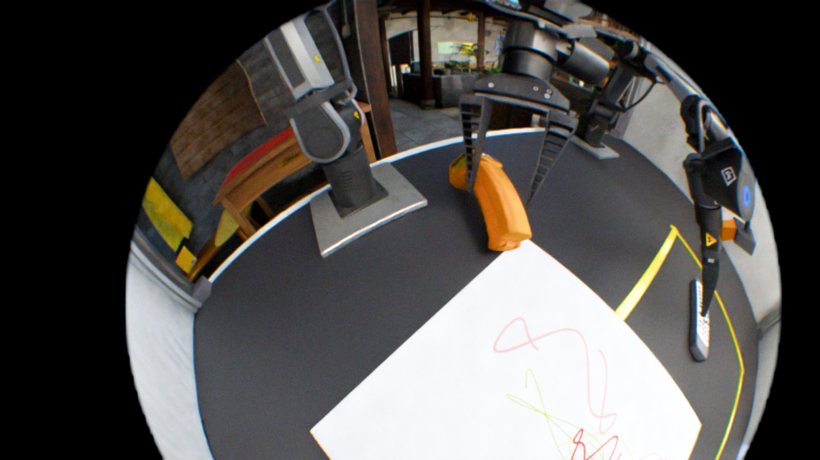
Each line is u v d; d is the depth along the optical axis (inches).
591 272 9.71
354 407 7.20
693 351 7.28
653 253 10.57
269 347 8.07
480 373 7.82
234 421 6.14
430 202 11.63
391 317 8.77
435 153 14.33
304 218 11.67
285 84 3.34
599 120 13.69
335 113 5.56
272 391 7.19
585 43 2.34
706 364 6.99
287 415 6.81
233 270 10.23
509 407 7.26
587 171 14.24
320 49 15.32
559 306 8.91
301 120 5.04
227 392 6.76
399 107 104.09
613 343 8.13
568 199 12.13
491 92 5.70
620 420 6.64
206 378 6.82
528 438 6.73
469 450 6.62
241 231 34.73
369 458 6.38
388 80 106.42
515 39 3.19
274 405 6.92
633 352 7.88
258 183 25.15
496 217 8.76
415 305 8.98
